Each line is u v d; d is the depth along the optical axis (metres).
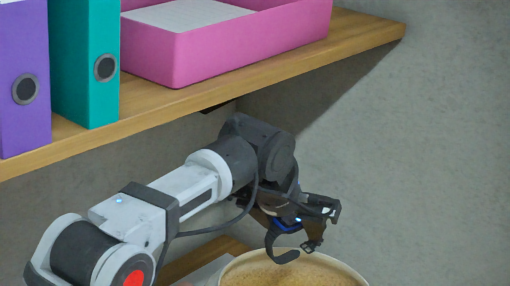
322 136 1.191
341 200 1.205
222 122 1.293
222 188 0.728
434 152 1.059
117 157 1.122
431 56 1.016
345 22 1.002
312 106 1.186
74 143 0.624
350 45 0.917
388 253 1.173
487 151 1.003
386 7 1.040
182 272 1.292
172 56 0.715
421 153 1.074
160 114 0.694
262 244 1.368
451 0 0.971
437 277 1.123
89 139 0.636
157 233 0.663
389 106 1.087
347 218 1.209
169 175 0.717
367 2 1.058
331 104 1.158
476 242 1.058
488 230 1.039
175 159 1.232
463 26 0.971
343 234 1.225
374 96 1.099
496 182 1.008
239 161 0.740
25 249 1.049
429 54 1.017
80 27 0.595
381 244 1.177
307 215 0.899
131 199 0.675
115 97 0.640
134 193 0.680
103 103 0.632
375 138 1.122
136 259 0.621
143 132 1.145
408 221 1.128
